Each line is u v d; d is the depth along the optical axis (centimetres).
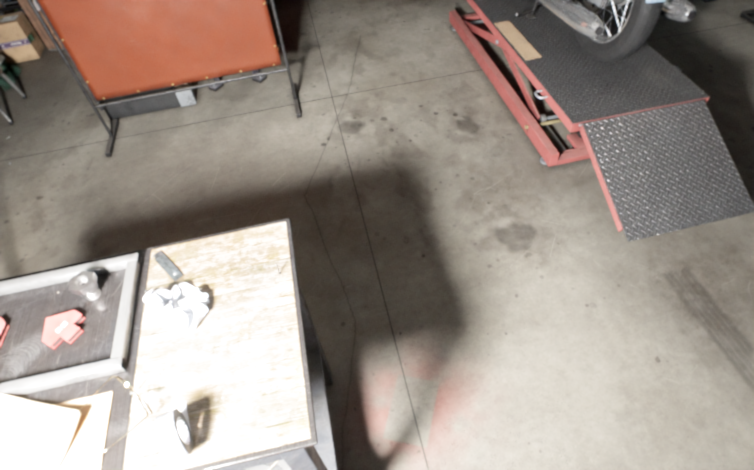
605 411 174.1
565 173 256.7
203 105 322.4
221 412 94.5
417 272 220.7
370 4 406.5
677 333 192.1
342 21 389.2
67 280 118.4
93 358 104.2
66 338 106.0
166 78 284.6
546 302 205.8
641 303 202.2
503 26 266.7
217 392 97.2
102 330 108.8
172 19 262.0
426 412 178.5
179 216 254.6
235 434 91.4
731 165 203.5
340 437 174.5
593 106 214.3
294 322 106.9
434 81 322.6
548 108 295.1
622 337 192.7
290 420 92.6
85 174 283.1
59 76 362.8
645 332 193.4
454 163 267.5
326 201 254.6
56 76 363.2
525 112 275.7
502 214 240.5
